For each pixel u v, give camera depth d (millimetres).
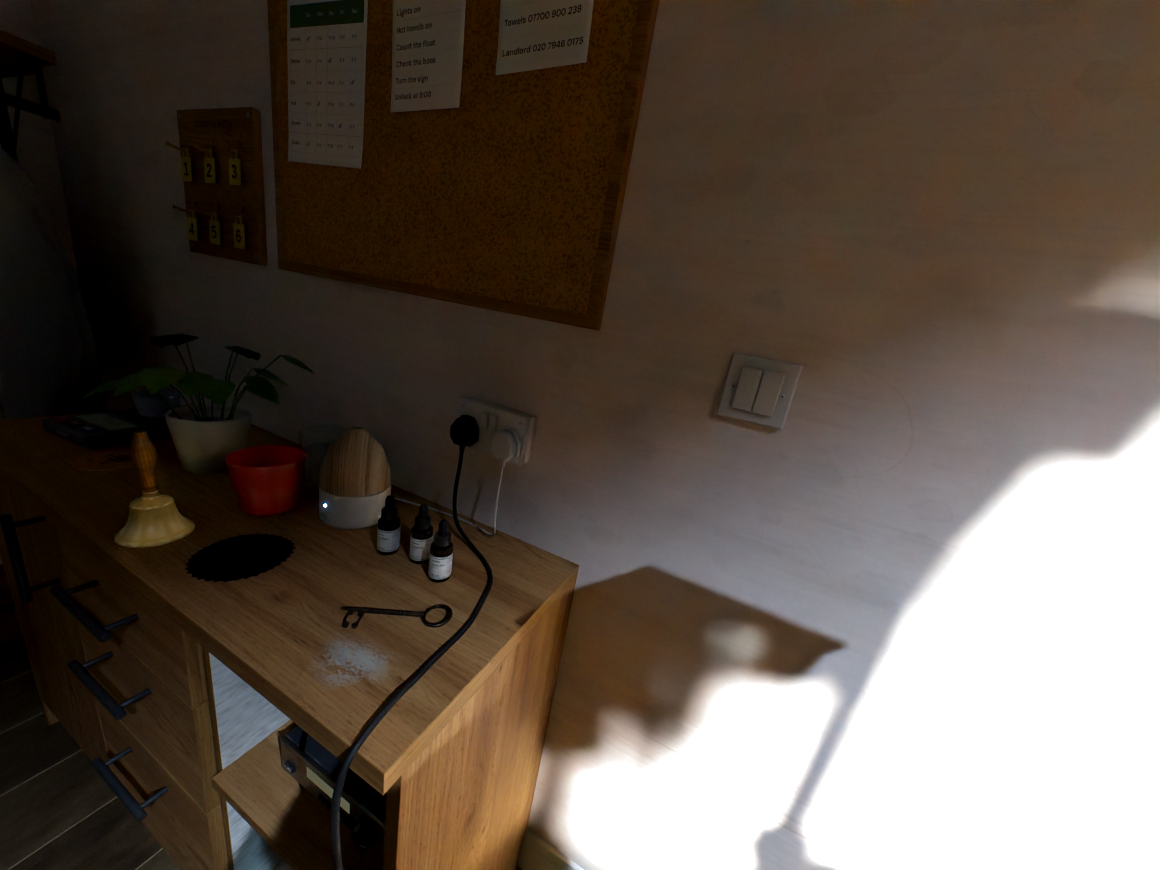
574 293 608
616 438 638
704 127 507
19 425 835
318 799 603
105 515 618
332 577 578
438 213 681
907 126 429
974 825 532
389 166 704
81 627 735
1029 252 410
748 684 625
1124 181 375
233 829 682
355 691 425
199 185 932
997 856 527
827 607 555
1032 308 417
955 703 514
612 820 799
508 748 642
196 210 884
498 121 605
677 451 601
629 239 571
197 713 588
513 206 622
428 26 620
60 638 813
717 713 657
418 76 644
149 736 691
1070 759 476
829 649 565
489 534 746
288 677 426
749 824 672
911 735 542
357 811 568
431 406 787
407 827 421
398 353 796
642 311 583
